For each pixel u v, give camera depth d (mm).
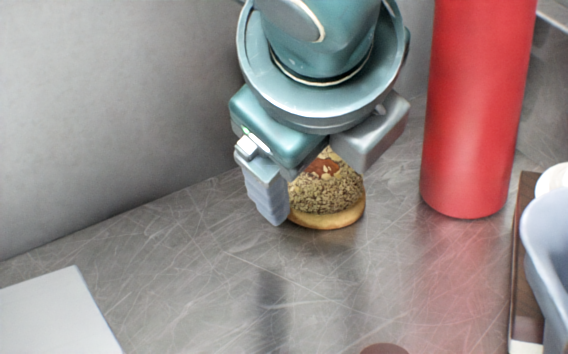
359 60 441
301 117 450
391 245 642
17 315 580
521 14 580
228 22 665
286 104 448
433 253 636
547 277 414
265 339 583
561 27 643
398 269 626
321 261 631
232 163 729
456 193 649
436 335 585
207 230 653
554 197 454
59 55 609
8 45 587
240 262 631
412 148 717
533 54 670
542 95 676
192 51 661
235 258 633
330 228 652
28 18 585
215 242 645
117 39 625
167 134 683
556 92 665
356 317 596
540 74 671
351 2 378
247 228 655
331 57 417
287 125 477
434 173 651
